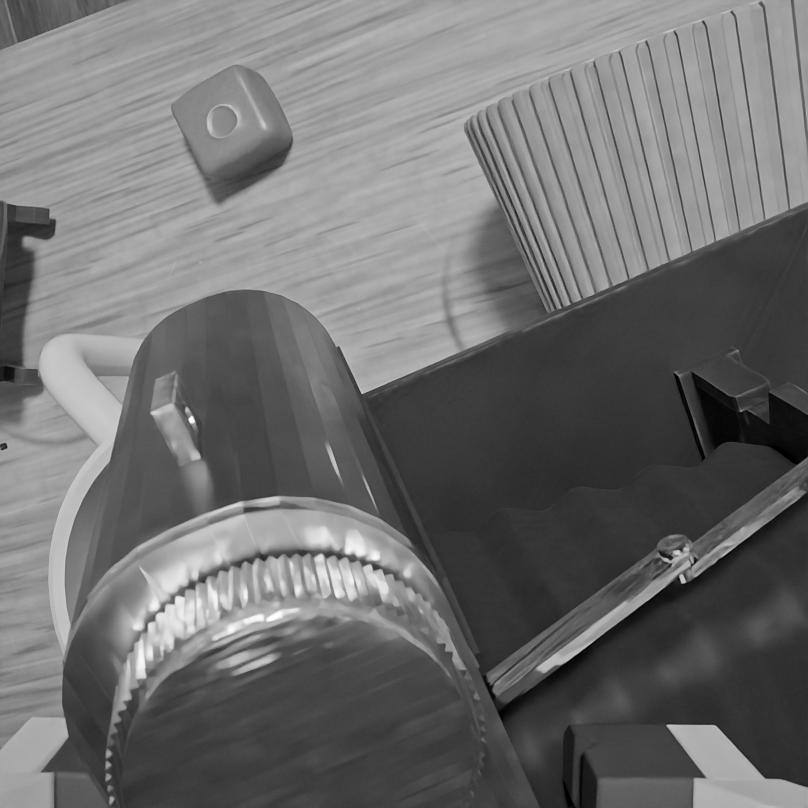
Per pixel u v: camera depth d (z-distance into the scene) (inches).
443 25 12.26
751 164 7.97
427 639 3.14
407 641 3.08
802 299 6.79
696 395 6.77
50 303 13.68
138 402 4.94
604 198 8.46
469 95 12.24
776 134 7.90
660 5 11.68
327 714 3.11
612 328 6.63
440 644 3.15
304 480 3.49
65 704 3.32
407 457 6.64
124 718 3.04
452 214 12.37
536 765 4.37
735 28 7.70
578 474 6.87
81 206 13.49
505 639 5.07
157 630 3.16
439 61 12.30
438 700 3.16
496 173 9.35
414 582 3.41
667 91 7.88
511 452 6.75
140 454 4.16
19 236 13.73
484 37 12.16
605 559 5.45
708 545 4.59
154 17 13.10
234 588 3.11
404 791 3.23
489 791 3.68
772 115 7.86
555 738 4.44
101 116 13.35
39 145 13.58
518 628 5.18
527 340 6.56
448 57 12.27
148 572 3.25
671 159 8.09
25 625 14.04
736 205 8.04
